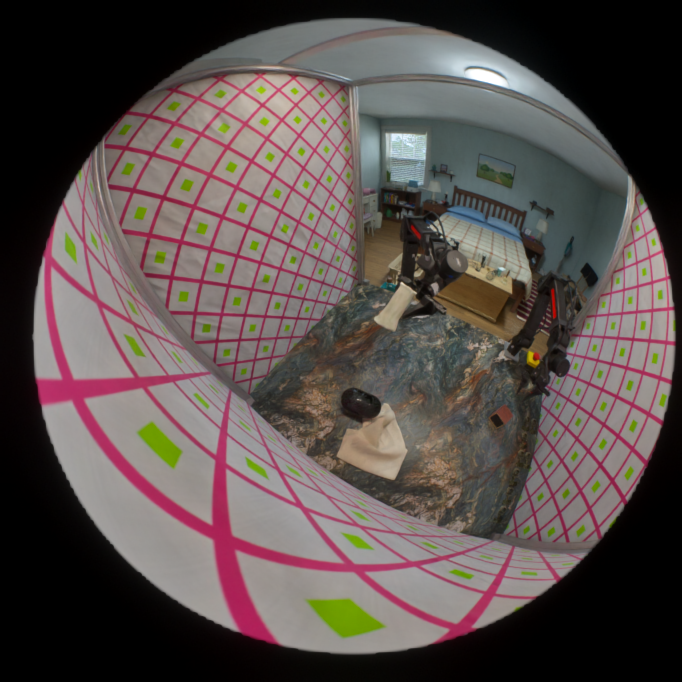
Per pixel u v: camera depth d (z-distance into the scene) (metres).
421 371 0.749
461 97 0.681
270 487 0.133
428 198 3.239
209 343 0.482
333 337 0.879
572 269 2.055
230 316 0.518
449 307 2.059
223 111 0.158
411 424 0.621
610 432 0.132
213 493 0.064
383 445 0.577
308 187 0.526
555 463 0.308
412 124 2.112
